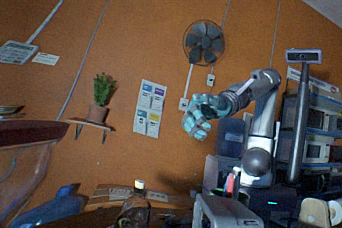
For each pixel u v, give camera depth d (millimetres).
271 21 3041
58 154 1313
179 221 305
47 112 1315
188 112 397
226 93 540
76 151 1369
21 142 193
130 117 1738
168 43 2121
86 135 1429
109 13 1725
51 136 211
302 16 3467
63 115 1360
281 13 3190
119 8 1802
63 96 1379
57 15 1439
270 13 3057
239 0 2770
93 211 288
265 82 788
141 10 1966
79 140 1393
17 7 1339
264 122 863
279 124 991
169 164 1879
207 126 389
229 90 556
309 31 3504
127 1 1866
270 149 850
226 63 2509
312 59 1009
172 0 2208
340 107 3140
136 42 1899
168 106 2013
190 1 2345
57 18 1436
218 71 2430
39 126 206
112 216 281
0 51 1248
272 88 934
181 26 2239
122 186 1458
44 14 1399
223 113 502
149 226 274
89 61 1548
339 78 3794
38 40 1355
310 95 2657
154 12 2060
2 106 1163
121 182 1520
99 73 1599
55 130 214
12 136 189
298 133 958
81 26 1534
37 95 1303
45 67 1348
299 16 3422
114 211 294
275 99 916
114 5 1766
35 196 1246
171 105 2035
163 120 1951
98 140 1481
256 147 855
